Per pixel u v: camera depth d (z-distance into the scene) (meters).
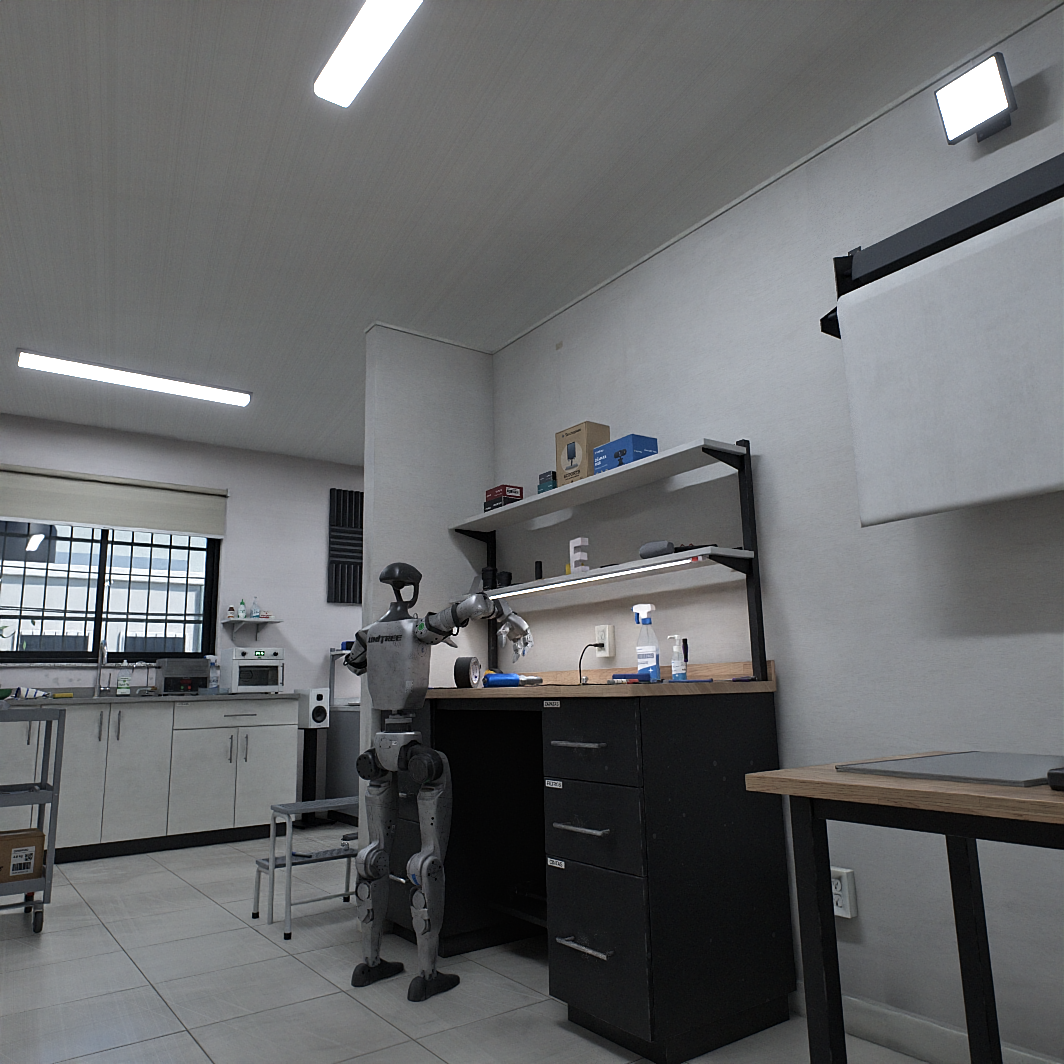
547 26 2.274
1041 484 1.685
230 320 4.011
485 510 3.402
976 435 1.802
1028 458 1.710
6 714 3.250
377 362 3.503
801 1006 2.229
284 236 3.286
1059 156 1.805
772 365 2.526
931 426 1.887
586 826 2.169
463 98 2.543
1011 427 1.743
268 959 2.820
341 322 4.061
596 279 3.692
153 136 2.682
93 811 4.638
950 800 1.062
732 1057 1.998
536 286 3.743
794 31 2.312
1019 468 1.723
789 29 2.304
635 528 2.961
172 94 2.497
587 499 3.041
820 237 2.426
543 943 2.924
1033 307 1.729
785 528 2.431
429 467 3.568
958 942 1.525
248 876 4.117
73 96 2.496
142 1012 2.371
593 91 2.526
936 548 2.055
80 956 2.900
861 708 2.180
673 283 2.918
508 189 3.012
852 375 2.067
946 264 1.882
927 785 1.138
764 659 2.390
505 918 2.936
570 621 3.215
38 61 2.356
